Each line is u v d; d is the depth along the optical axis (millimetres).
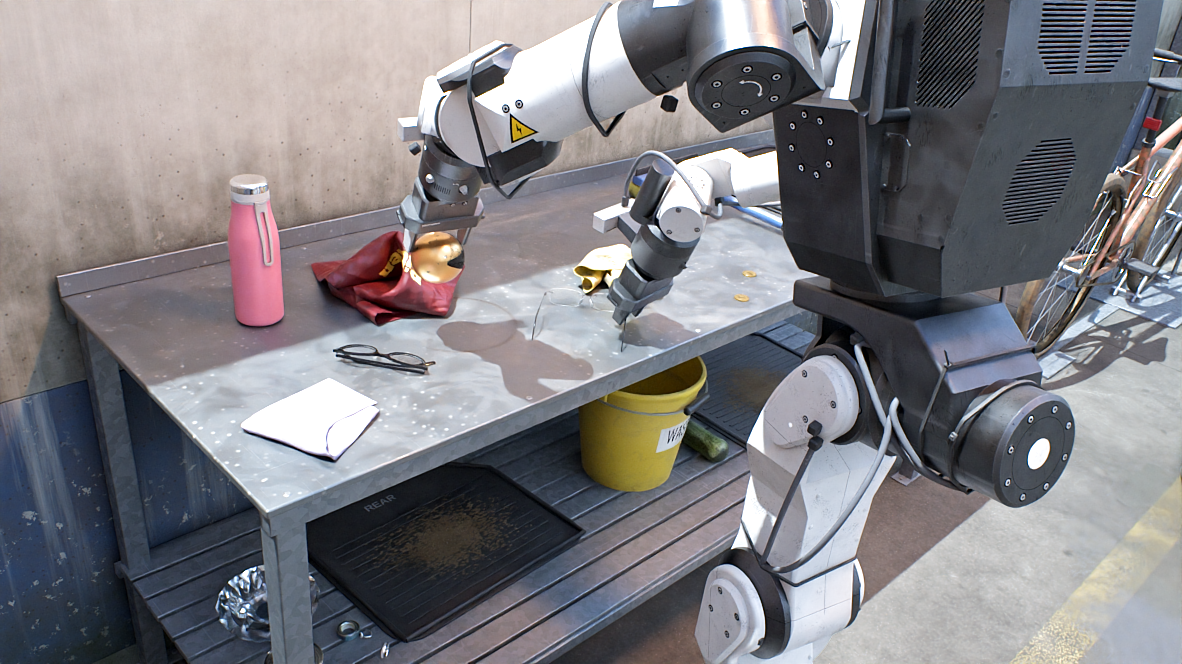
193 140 1528
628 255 1687
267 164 1634
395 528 1855
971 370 899
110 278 1509
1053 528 2503
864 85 826
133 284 1529
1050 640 2132
